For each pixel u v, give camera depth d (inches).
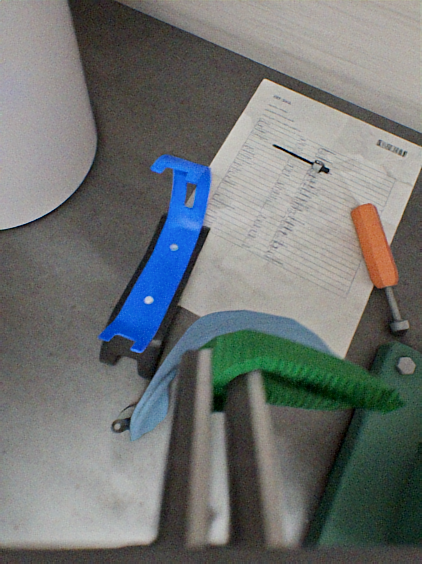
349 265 15.55
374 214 14.98
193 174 11.04
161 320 12.88
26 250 15.24
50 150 13.05
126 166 16.62
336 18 15.70
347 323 14.78
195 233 14.90
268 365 3.94
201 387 3.77
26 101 10.82
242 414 3.42
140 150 16.91
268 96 18.10
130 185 16.34
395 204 16.52
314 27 16.45
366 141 17.50
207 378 3.90
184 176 13.64
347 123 17.78
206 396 3.65
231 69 18.55
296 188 16.58
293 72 18.84
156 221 15.85
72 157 14.50
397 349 13.35
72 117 13.31
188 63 18.56
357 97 18.33
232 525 2.57
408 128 17.83
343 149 17.31
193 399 3.61
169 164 11.18
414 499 10.62
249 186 16.53
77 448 13.06
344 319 14.83
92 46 18.67
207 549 1.97
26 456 12.93
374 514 11.72
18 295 14.66
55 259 15.17
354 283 15.31
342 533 11.53
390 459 12.23
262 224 15.98
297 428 13.53
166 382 8.21
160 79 18.19
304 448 13.33
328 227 16.05
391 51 15.78
